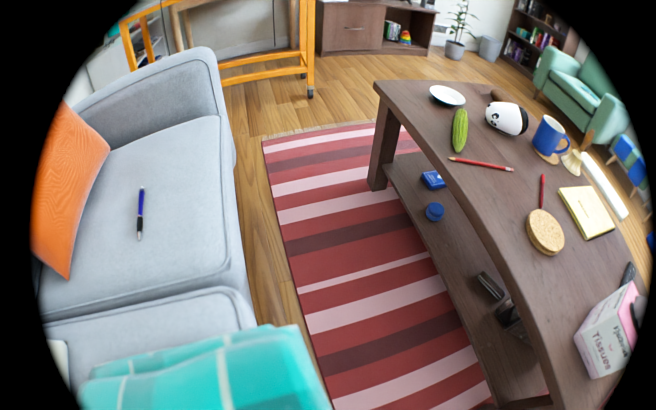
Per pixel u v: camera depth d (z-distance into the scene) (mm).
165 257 412
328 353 749
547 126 552
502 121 605
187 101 610
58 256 321
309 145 1199
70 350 284
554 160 613
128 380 234
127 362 265
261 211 1004
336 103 1415
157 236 426
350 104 1416
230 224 479
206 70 572
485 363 606
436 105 687
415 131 619
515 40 2192
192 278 415
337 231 967
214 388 228
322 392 298
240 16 1554
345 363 736
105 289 372
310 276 874
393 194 1069
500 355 616
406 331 793
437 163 573
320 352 750
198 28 1492
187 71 543
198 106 640
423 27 1824
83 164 408
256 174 1103
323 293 846
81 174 398
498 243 453
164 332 342
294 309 820
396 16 1878
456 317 818
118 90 481
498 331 653
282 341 279
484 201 504
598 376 283
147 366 269
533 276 420
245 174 1101
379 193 1068
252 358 259
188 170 515
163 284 404
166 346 330
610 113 1079
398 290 862
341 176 1105
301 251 919
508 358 610
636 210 1253
